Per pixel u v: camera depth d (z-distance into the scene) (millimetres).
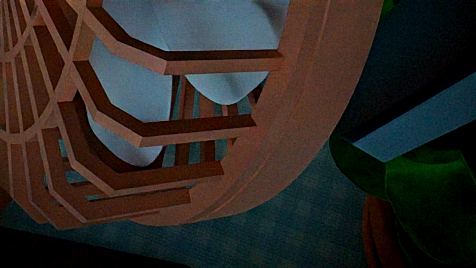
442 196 188
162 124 77
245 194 91
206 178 88
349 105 88
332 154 227
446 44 67
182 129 77
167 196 95
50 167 88
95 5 78
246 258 339
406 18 85
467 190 189
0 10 104
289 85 78
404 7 89
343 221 345
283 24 86
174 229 349
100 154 133
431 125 72
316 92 81
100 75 128
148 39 120
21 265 312
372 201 239
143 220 109
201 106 113
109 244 347
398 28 86
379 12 81
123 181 81
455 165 192
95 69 129
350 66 82
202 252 342
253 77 88
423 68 70
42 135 90
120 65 124
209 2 98
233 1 94
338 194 352
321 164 359
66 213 107
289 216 348
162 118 119
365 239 316
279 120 81
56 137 91
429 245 179
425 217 184
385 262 233
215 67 73
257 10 90
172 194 95
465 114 67
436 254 177
